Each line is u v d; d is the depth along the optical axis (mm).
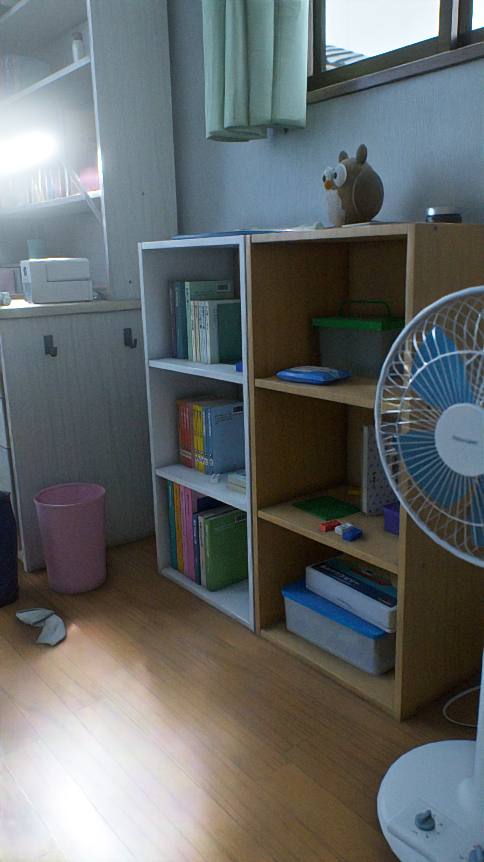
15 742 1256
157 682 1424
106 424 2023
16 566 1776
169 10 1962
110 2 1819
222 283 1740
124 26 1853
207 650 1536
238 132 1625
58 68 2442
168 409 1836
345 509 1496
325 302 1538
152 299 1750
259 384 1438
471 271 1179
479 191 1314
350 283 1568
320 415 1589
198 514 1780
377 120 1469
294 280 1471
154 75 1930
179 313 1741
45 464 1926
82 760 1205
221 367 1614
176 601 1761
